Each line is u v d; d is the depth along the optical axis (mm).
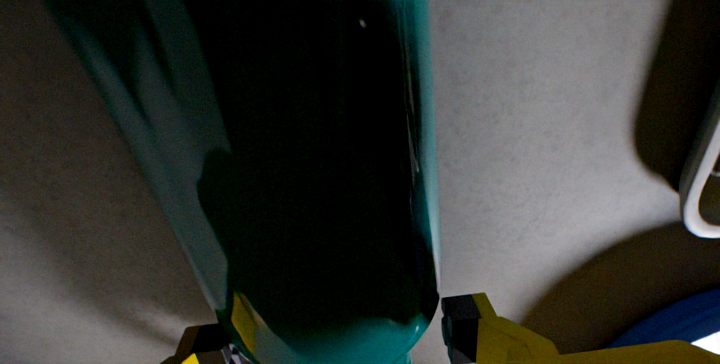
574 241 203
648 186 189
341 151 83
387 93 82
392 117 86
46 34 110
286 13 64
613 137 168
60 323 172
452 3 125
